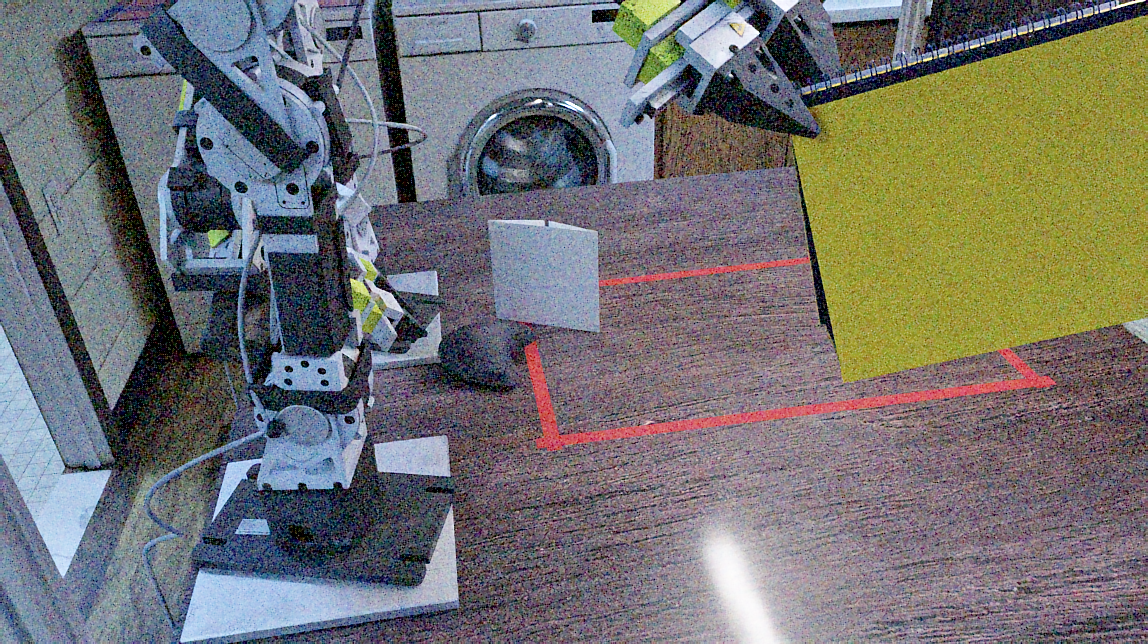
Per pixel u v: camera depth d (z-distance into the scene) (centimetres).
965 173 50.1
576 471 86.4
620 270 122.6
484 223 137.7
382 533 76.7
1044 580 72.8
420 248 130.7
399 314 84.9
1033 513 79.5
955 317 52.4
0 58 183.1
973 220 50.8
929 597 71.6
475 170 237.1
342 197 81.6
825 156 50.8
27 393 244.3
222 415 233.0
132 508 202.9
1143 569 73.4
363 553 74.7
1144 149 48.7
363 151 233.6
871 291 52.6
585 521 80.4
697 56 46.5
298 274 61.5
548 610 71.7
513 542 78.4
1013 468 84.7
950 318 52.5
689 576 74.3
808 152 50.8
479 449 89.8
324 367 65.5
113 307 227.1
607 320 111.1
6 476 43.2
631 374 100.5
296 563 74.0
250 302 76.8
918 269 51.9
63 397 204.2
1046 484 82.7
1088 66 47.9
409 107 229.4
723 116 49.5
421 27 219.0
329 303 63.5
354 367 70.8
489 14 220.0
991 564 74.4
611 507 81.8
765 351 103.8
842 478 84.3
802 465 86.1
